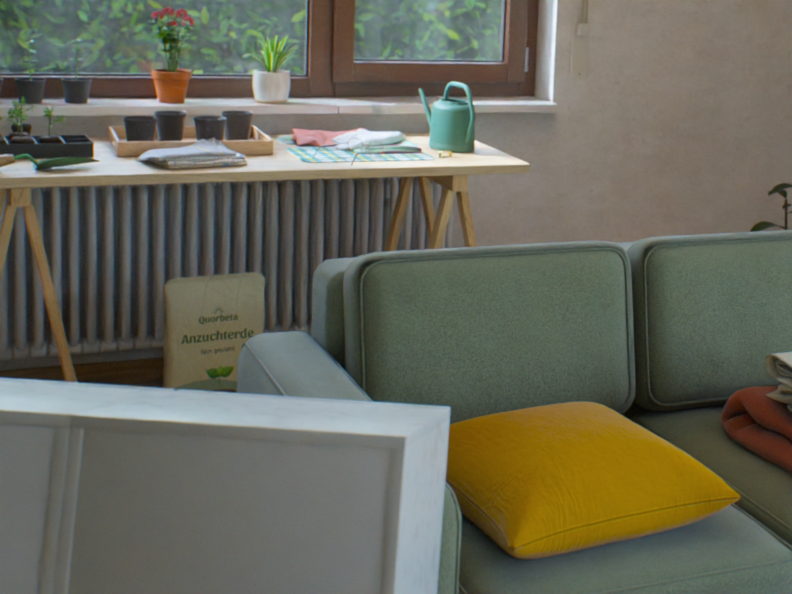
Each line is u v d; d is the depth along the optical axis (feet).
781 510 7.728
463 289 8.395
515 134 14.682
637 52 15.170
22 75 12.940
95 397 5.683
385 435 5.011
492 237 14.760
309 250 13.726
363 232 13.688
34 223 10.753
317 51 14.058
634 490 7.122
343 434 5.016
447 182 12.313
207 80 13.621
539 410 7.707
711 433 8.783
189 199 12.910
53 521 5.015
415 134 13.882
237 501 5.006
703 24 15.482
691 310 9.097
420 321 8.269
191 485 5.017
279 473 5.012
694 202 15.813
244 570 4.980
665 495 7.198
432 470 5.710
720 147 15.848
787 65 16.071
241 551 4.987
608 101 15.110
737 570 7.083
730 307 9.234
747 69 15.837
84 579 4.994
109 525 5.011
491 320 8.466
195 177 11.153
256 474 5.014
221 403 5.748
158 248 12.830
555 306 8.693
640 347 9.058
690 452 8.597
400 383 8.221
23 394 5.630
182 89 13.044
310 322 13.708
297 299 13.715
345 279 8.352
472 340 8.399
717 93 15.711
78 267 12.554
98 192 12.894
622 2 14.989
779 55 15.999
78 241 12.521
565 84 14.847
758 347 9.329
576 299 8.760
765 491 7.948
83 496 5.024
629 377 9.005
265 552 4.984
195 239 12.964
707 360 9.155
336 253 13.601
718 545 7.247
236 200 13.290
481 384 8.425
